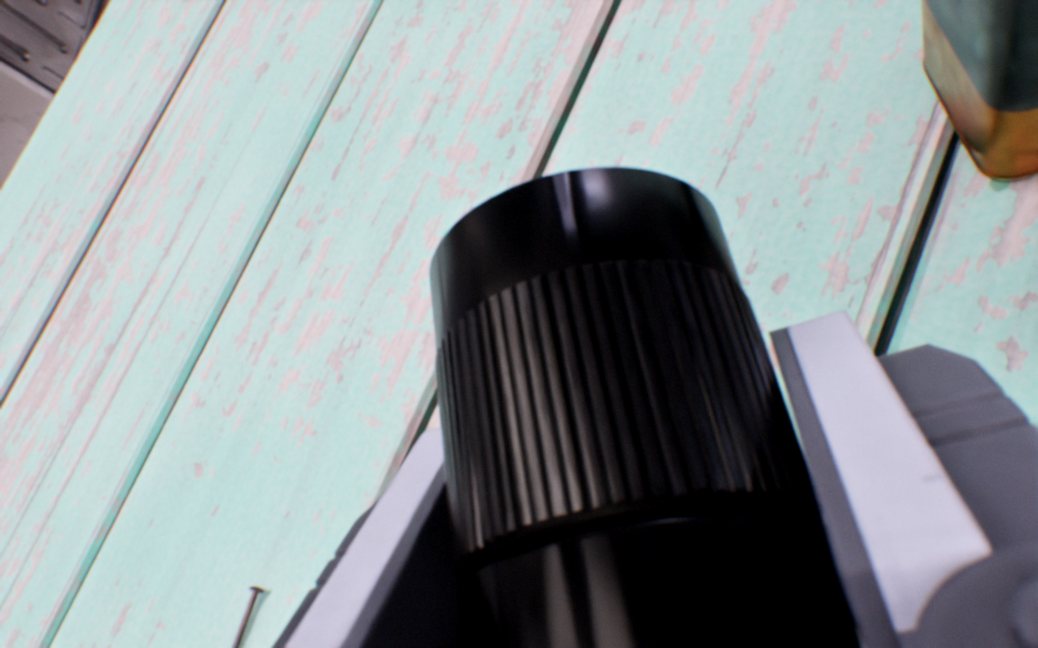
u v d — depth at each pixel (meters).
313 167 0.429
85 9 1.677
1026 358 0.231
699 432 0.050
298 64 0.472
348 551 0.061
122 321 0.464
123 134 0.545
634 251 0.058
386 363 0.352
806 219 0.280
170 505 0.386
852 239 0.269
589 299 0.055
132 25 0.599
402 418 0.336
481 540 0.053
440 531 0.063
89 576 0.396
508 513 0.051
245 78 0.495
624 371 0.052
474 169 0.369
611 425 0.050
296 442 0.361
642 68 0.342
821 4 0.309
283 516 0.348
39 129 0.613
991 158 0.244
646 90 0.336
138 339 0.449
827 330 0.063
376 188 0.397
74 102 0.600
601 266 0.057
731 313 0.058
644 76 0.340
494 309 0.058
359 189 0.404
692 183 0.308
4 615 0.418
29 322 0.515
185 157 0.495
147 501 0.396
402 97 0.413
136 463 0.412
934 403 0.055
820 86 0.296
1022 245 0.243
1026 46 0.195
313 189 0.422
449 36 0.413
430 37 0.420
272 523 0.350
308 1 0.492
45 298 0.516
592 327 0.054
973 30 0.209
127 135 0.542
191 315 0.434
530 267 0.058
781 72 0.307
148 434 0.414
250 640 0.332
